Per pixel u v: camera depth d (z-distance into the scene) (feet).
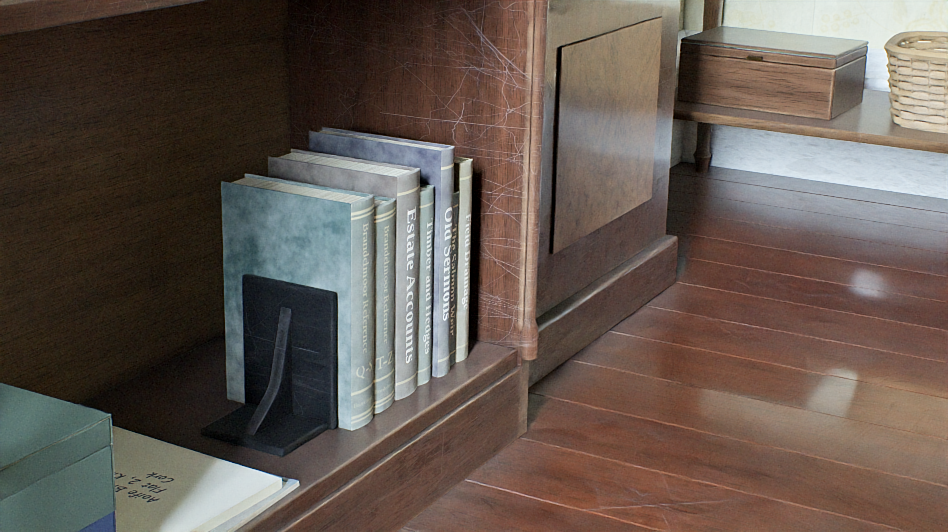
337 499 4.200
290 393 4.469
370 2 5.065
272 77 5.216
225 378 4.815
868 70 8.551
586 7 5.654
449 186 4.704
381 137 4.822
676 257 6.855
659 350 6.083
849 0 8.551
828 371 5.905
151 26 4.619
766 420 5.429
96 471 3.335
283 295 4.404
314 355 4.405
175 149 4.817
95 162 4.497
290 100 5.325
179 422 4.477
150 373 4.840
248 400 4.572
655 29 6.274
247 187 4.405
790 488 4.902
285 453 4.261
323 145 4.848
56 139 4.337
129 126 4.605
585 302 5.989
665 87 6.518
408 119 5.111
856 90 7.810
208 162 4.978
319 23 5.184
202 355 5.003
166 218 4.834
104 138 4.515
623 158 6.195
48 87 4.275
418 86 5.059
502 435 5.103
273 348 4.473
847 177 8.735
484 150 5.000
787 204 8.301
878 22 8.505
